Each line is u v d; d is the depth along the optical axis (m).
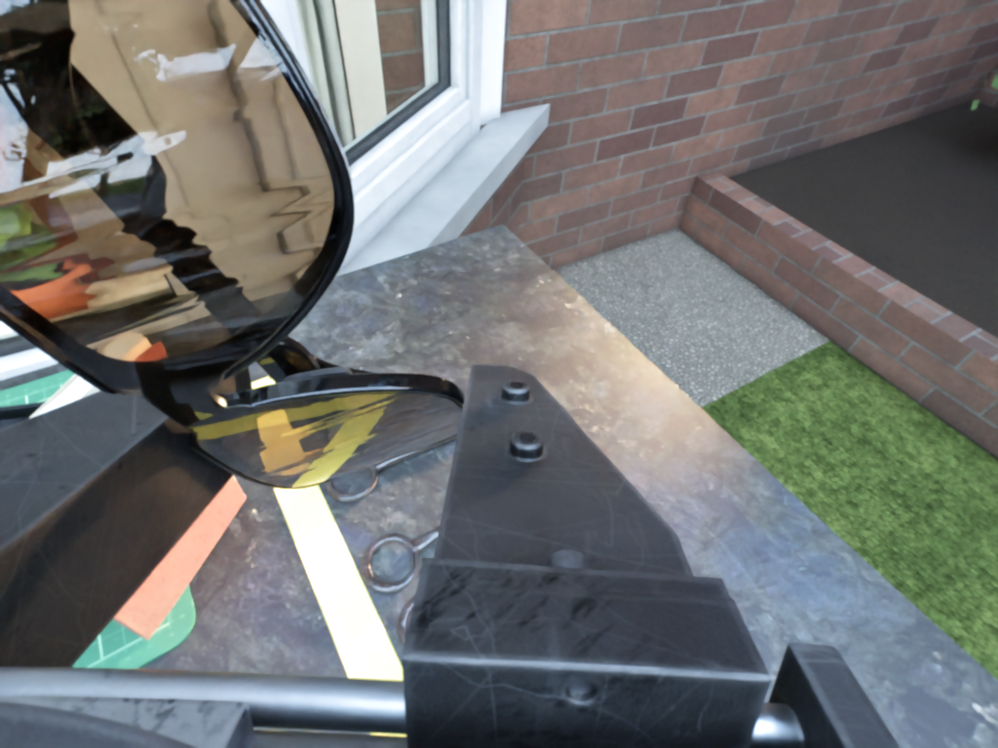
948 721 0.344
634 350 0.552
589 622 0.053
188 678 0.059
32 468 0.086
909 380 1.520
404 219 0.992
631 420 0.491
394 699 0.057
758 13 1.549
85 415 0.102
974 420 1.418
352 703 0.057
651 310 1.740
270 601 0.370
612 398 0.507
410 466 0.447
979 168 2.149
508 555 0.071
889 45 1.981
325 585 0.379
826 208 1.899
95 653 0.342
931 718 0.344
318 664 0.345
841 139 2.255
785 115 1.943
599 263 1.897
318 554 0.393
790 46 1.711
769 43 1.653
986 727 0.343
